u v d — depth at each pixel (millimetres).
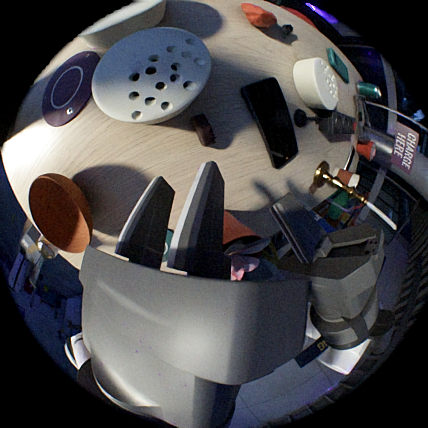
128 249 51
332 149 254
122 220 160
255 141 172
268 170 213
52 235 71
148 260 55
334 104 118
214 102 120
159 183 79
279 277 1478
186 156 151
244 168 193
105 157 106
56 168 68
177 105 79
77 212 110
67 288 1090
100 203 131
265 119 145
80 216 113
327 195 393
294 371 514
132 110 66
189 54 50
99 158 102
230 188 205
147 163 135
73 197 70
